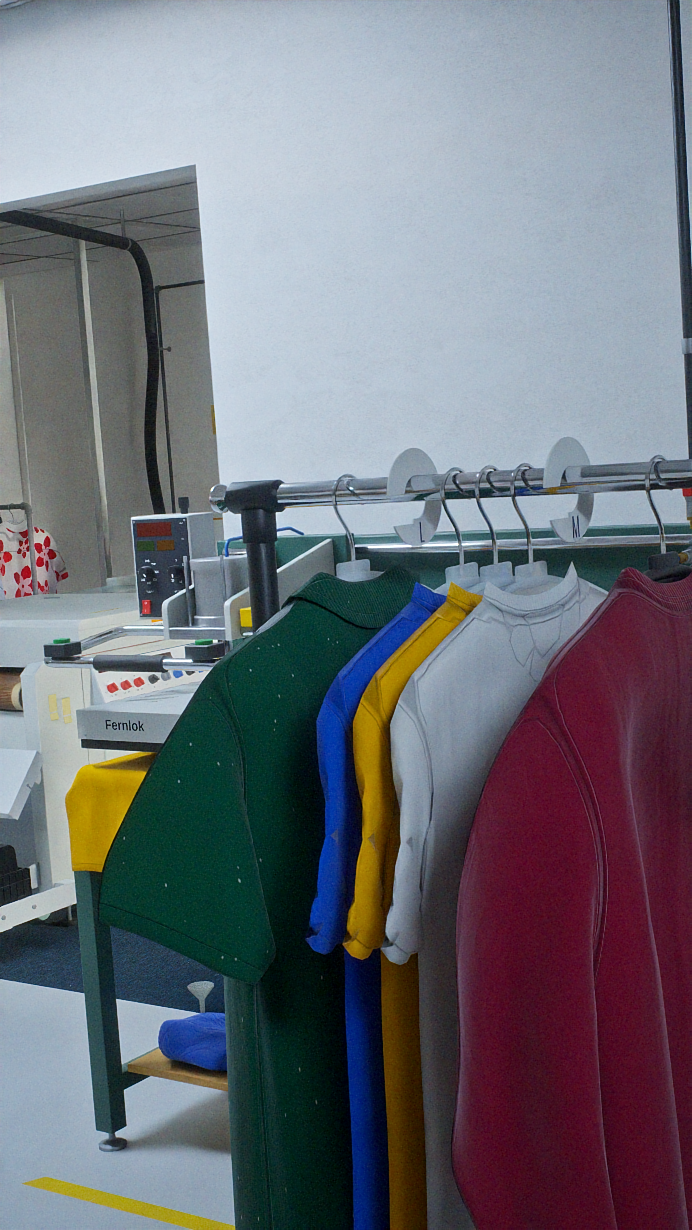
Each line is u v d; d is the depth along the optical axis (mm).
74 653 3472
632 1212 1276
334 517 4152
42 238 9041
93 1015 3692
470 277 3857
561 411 3766
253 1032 1459
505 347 3827
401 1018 1390
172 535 3693
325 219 4063
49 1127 3874
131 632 3688
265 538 1660
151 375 8492
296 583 3677
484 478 1511
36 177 4578
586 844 1252
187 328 9868
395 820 1384
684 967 1409
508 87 3746
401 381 3995
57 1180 3580
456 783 1396
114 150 4411
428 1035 1358
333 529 4158
